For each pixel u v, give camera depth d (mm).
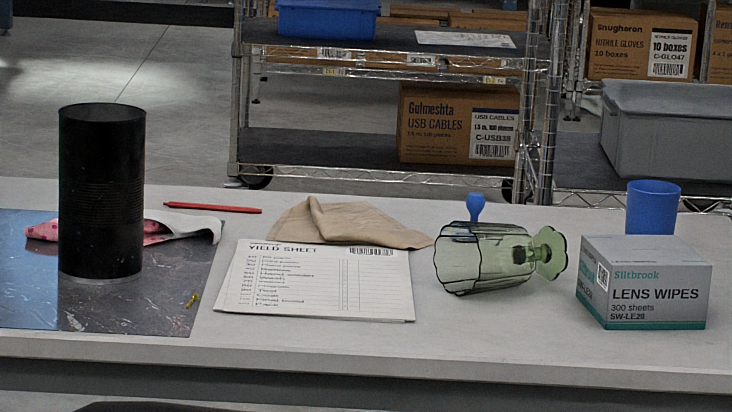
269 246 2146
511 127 4869
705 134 3016
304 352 1811
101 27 7887
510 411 1873
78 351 1812
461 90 4959
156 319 1869
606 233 2306
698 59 6607
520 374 1818
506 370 1817
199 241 2161
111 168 1937
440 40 4893
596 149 3251
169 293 1957
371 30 4806
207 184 5296
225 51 7480
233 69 4714
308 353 1812
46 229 2118
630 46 6440
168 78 6842
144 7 8448
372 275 2054
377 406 1872
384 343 1840
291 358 1813
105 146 1926
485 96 4894
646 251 1958
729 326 1959
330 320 1902
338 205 2363
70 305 1898
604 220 2369
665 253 1954
